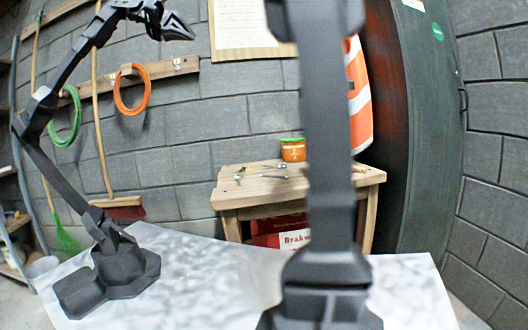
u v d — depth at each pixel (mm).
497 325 266
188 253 498
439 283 257
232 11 848
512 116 349
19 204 835
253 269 425
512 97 332
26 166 811
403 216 591
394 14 456
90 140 877
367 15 578
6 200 800
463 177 626
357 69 618
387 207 675
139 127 910
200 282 387
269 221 821
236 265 443
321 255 180
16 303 470
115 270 336
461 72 529
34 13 596
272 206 616
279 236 732
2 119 697
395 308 247
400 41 475
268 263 442
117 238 397
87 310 248
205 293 355
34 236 895
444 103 537
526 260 248
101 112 862
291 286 202
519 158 336
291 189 579
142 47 833
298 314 201
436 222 635
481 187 526
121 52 818
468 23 419
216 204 556
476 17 367
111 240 347
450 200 628
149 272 401
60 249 883
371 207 665
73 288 252
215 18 845
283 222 800
